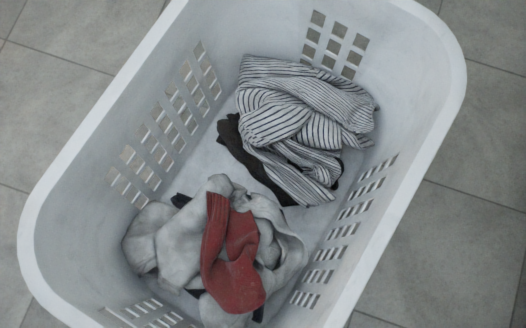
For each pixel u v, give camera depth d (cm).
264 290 67.8
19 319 80.9
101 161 65.8
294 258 74.6
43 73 91.7
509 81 92.3
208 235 70.3
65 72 91.8
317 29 77.8
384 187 66.1
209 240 69.9
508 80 92.3
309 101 77.5
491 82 92.2
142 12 95.0
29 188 86.3
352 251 62.6
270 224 74.1
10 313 81.1
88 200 67.3
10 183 86.5
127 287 74.6
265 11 78.5
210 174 86.8
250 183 86.5
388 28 70.2
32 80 91.3
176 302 81.4
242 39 82.2
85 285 64.2
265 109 74.5
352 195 86.6
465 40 94.3
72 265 64.3
